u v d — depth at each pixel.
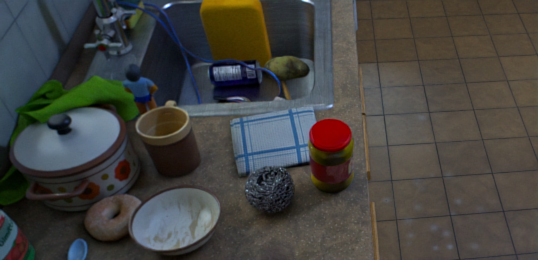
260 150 1.022
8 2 1.026
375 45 2.868
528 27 3.035
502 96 2.609
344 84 1.189
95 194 0.913
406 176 2.231
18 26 1.051
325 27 1.334
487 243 2.012
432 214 2.098
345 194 0.973
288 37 1.491
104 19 1.174
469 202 2.146
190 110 1.110
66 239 0.888
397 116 2.486
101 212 0.898
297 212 0.941
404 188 2.186
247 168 0.994
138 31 1.296
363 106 1.449
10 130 1.003
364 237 0.909
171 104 0.988
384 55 2.809
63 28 1.214
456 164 2.288
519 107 2.557
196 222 0.909
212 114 1.103
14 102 1.021
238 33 1.406
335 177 0.933
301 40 1.500
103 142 0.901
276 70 1.372
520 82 2.689
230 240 0.896
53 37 1.171
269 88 1.446
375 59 2.782
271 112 1.096
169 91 1.358
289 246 0.892
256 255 0.877
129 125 1.077
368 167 1.296
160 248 0.864
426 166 2.274
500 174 2.256
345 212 0.944
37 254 0.866
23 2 1.073
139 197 0.953
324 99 1.148
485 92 2.626
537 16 3.117
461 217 2.093
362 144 1.062
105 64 1.204
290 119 1.083
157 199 0.901
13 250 0.811
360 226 0.925
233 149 1.026
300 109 1.104
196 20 1.430
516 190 2.197
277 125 1.071
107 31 1.177
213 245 0.889
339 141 0.889
